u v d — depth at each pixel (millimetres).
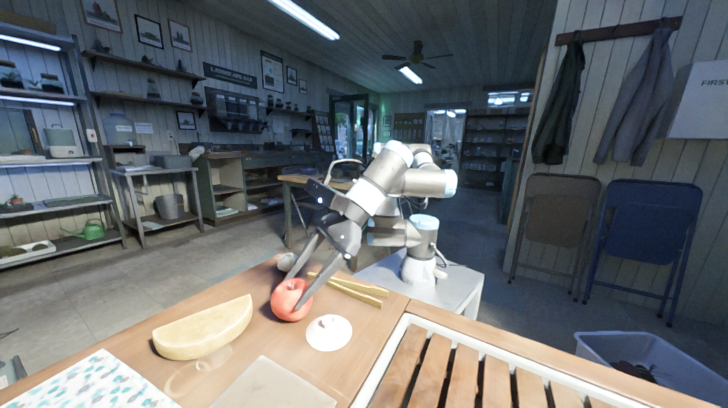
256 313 418
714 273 1413
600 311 1559
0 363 820
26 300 1486
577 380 313
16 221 1915
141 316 1393
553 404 294
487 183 5883
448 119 10964
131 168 2062
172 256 2115
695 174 1378
